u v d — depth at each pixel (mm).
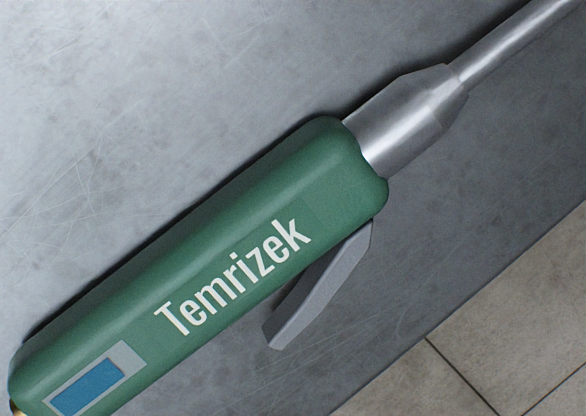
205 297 245
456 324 1386
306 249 247
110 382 249
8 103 239
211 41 245
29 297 263
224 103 253
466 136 273
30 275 260
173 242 247
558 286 1402
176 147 255
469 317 1386
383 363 299
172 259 243
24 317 265
